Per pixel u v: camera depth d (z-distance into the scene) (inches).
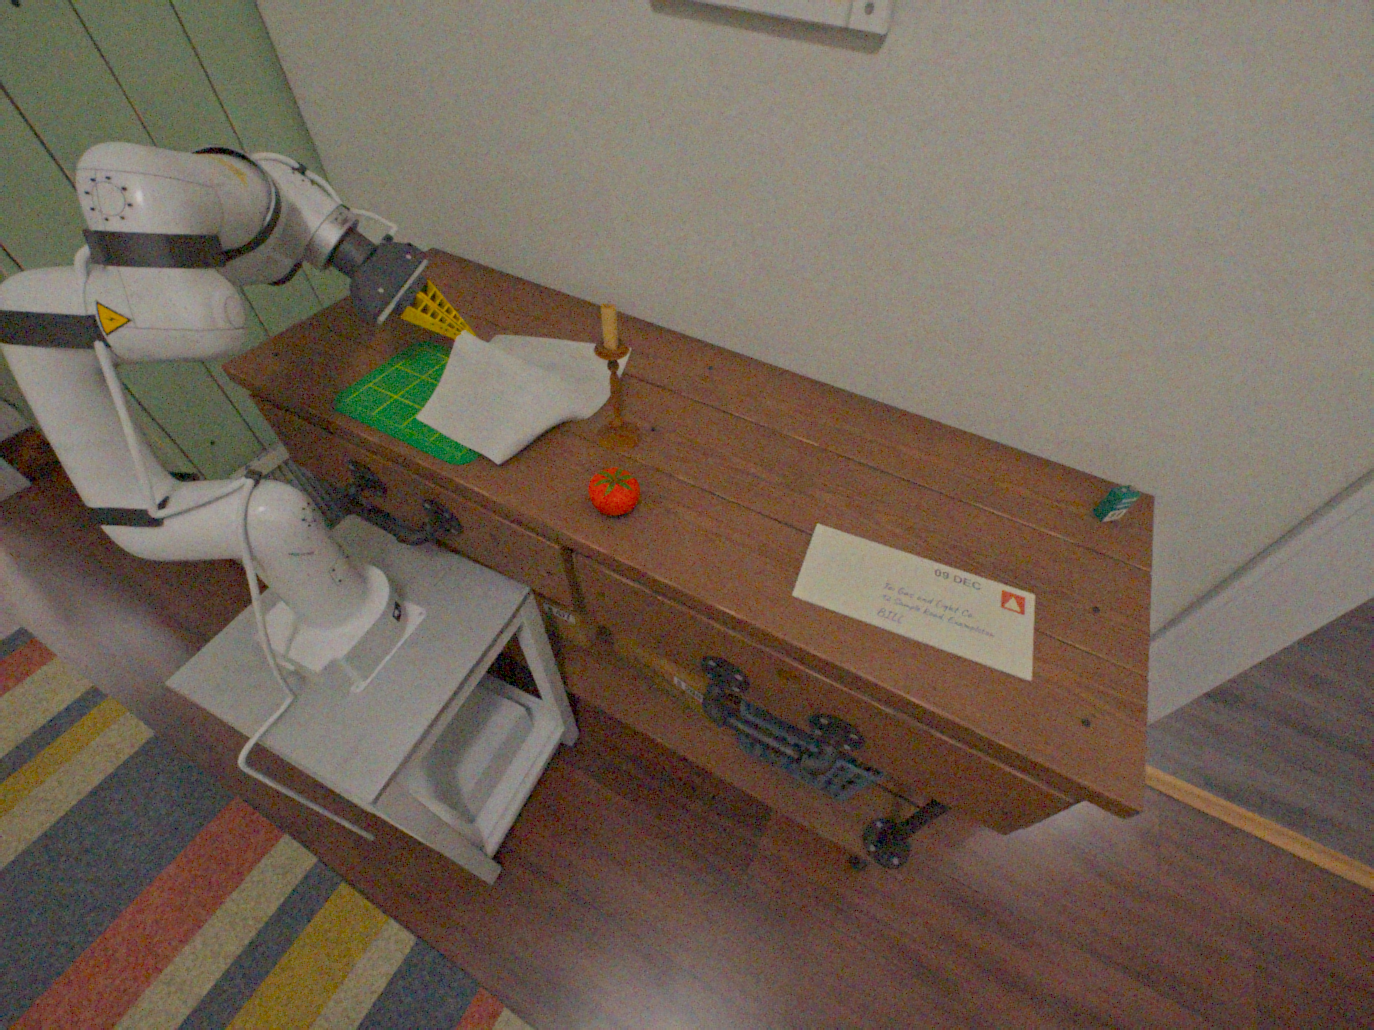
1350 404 22.96
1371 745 54.26
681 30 25.34
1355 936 44.77
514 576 32.46
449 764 41.02
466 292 38.55
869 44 22.59
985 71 21.50
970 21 20.79
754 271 31.40
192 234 18.65
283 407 32.51
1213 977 42.86
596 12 26.49
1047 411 28.90
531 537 27.94
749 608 24.13
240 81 35.97
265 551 23.02
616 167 31.17
